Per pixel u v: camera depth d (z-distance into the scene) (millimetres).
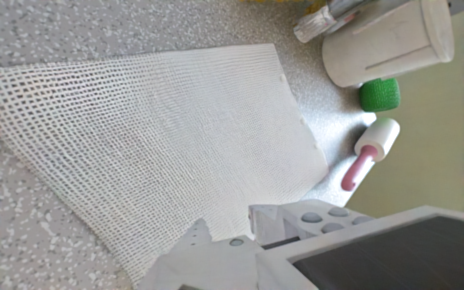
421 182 1092
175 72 204
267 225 99
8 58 143
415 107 974
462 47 787
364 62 326
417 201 1148
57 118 151
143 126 187
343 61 346
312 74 351
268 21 302
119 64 180
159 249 182
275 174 272
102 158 164
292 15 337
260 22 292
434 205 1092
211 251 55
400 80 972
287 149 289
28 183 142
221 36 250
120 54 184
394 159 1143
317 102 351
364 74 344
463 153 916
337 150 370
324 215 62
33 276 139
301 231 55
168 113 201
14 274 134
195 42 229
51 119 153
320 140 344
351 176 324
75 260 152
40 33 155
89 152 164
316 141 337
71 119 155
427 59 283
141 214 177
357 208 1472
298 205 75
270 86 290
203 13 239
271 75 292
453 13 353
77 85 161
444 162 981
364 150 373
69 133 155
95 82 170
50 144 150
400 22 271
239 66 257
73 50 165
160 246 186
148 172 183
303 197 304
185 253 55
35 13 154
